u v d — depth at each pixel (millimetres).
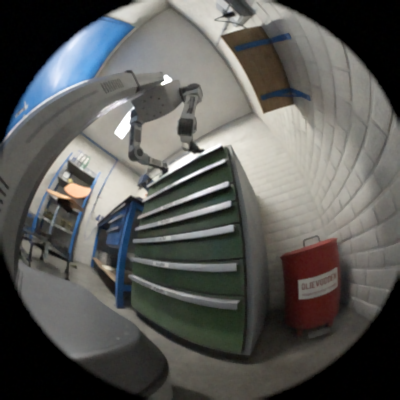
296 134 602
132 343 59
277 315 401
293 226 718
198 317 267
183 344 237
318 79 128
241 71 777
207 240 402
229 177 477
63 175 1078
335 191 357
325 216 514
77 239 1272
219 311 252
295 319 211
